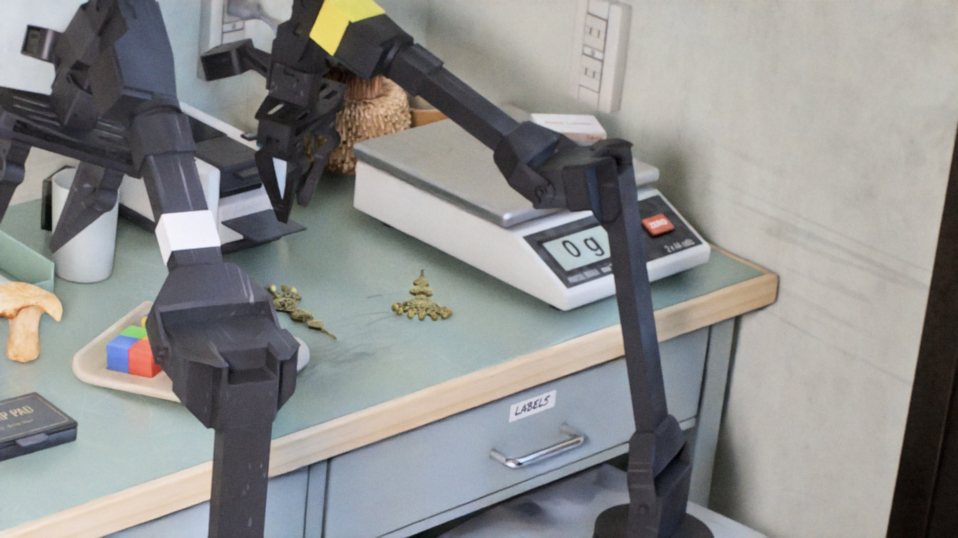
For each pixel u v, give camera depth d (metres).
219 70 2.641
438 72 2.557
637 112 3.048
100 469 2.375
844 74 2.805
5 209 2.216
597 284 2.761
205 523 2.464
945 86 2.706
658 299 2.820
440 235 2.853
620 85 3.050
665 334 2.802
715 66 2.942
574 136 2.877
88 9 2.158
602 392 2.816
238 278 2.059
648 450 2.536
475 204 2.791
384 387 2.573
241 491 2.023
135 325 2.626
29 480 2.346
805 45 2.837
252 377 1.995
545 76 3.150
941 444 2.798
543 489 2.857
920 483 2.829
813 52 2.830
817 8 2.813
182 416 2.483
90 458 2.393
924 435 2.811
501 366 2.638
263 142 2.587
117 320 2.665
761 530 3.041
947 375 2.770
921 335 2.786
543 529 2.775
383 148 2.906
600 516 2.625
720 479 3.073
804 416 2.953
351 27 2.534
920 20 2.712
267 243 2.875
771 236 2.933
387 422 2.541
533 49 3.155
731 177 2.960
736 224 2.969
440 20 3.268
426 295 2.775
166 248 2.069
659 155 3.037
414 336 2.685
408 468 2.639
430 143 2.932
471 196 2.798
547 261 2.756
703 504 3.021
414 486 2.655
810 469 2.963
